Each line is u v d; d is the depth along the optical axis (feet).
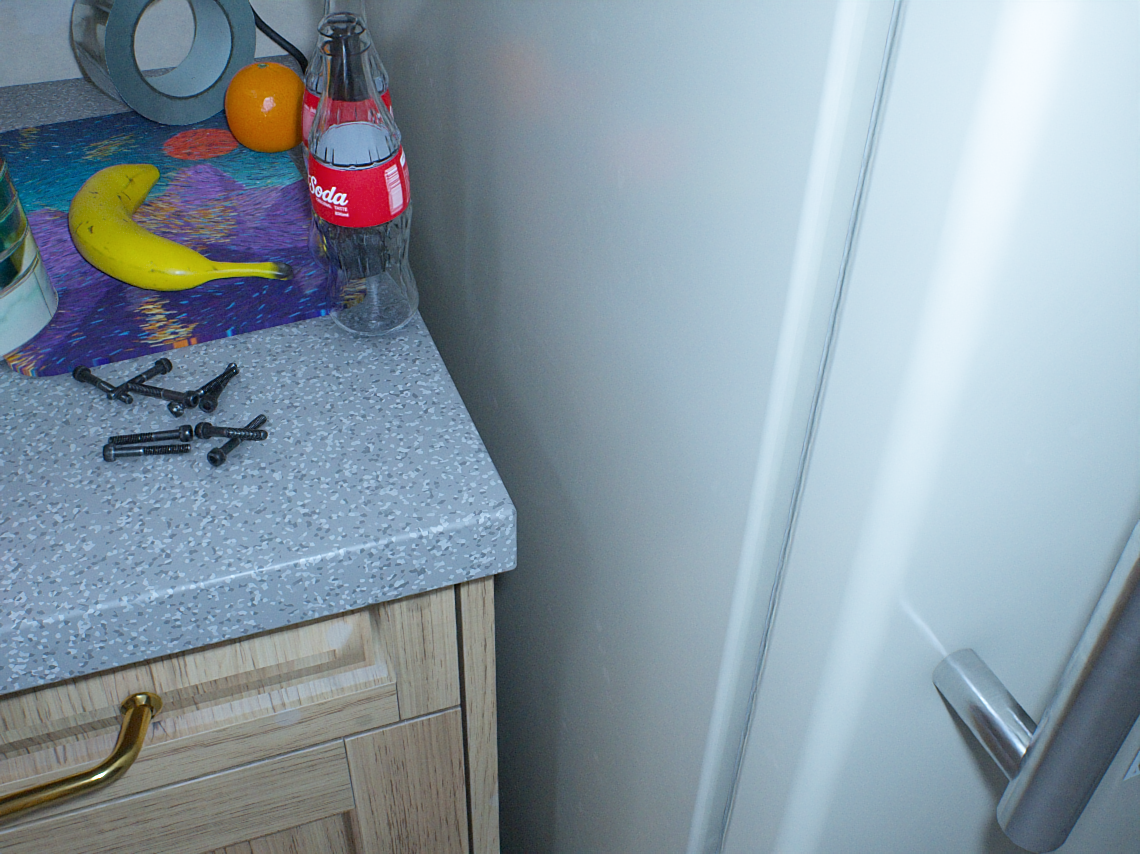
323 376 1.905
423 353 1.967
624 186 1.434
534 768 2.748
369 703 2.008
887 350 0.949
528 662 2.564
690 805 1.680
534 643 2.465
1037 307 0.886
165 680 1.807
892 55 0.867
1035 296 0.877
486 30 1.872
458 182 2.272
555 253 1.762
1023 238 0.831
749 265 1.155
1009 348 0.905
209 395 1.810
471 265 2.309
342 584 1.616
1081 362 0.952
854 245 0.971
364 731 2.064
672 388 1.419
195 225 2.292
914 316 0.903
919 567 1.057
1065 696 0.986
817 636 1.178
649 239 1.392
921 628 1.129
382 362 1.942
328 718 1.993
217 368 1.917
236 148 2.590
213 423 1.797
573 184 1.617
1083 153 0.799
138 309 2.036
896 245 0.906
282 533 1.601
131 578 1.523
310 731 1.998
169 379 1.888
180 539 1.586
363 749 2.083
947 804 1.430
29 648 1.481
